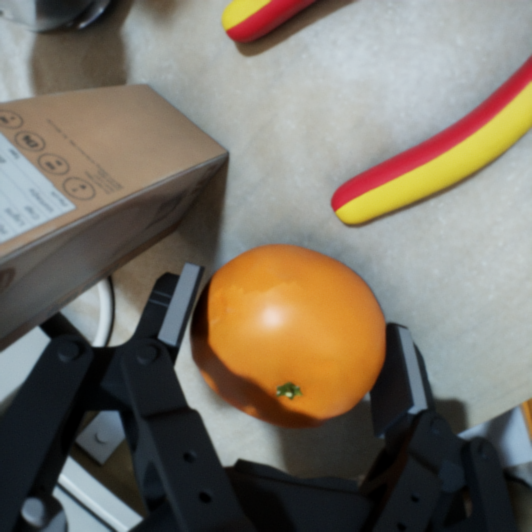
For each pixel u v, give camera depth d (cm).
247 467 8.8
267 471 8.9
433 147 11.0
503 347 14.3
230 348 12.4
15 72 16.8
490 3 9.8
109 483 21.3
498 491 9.9
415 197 11.9
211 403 21.5
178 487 7.3
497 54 10.4
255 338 12.0
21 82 17.0
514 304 13.5
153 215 12.8
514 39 10.0
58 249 8.4
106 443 22.5
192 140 13.8
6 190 7.6
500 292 13.5
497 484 10.0
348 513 8.5
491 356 14.6
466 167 10.7
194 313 13.9
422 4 10.6
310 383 12.5
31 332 19.7
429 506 8.5
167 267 18.4
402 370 12.8
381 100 12.4
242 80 13.6
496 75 10.7
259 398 13.2
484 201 12.5
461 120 10.6
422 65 11.4
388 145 12.9
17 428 7.5
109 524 18.6
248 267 12.8
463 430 16.6
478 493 9.8
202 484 7.5
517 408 62.7
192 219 16.8
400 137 12.6
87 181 9.3
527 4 9.4
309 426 13.7
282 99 13.5
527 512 88.2
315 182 14.3
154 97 14.4
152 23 13.7
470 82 11.1
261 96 13.7
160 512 7.5
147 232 13.7
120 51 14.7
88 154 10.0
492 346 14.5
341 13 11.6
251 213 15.8
